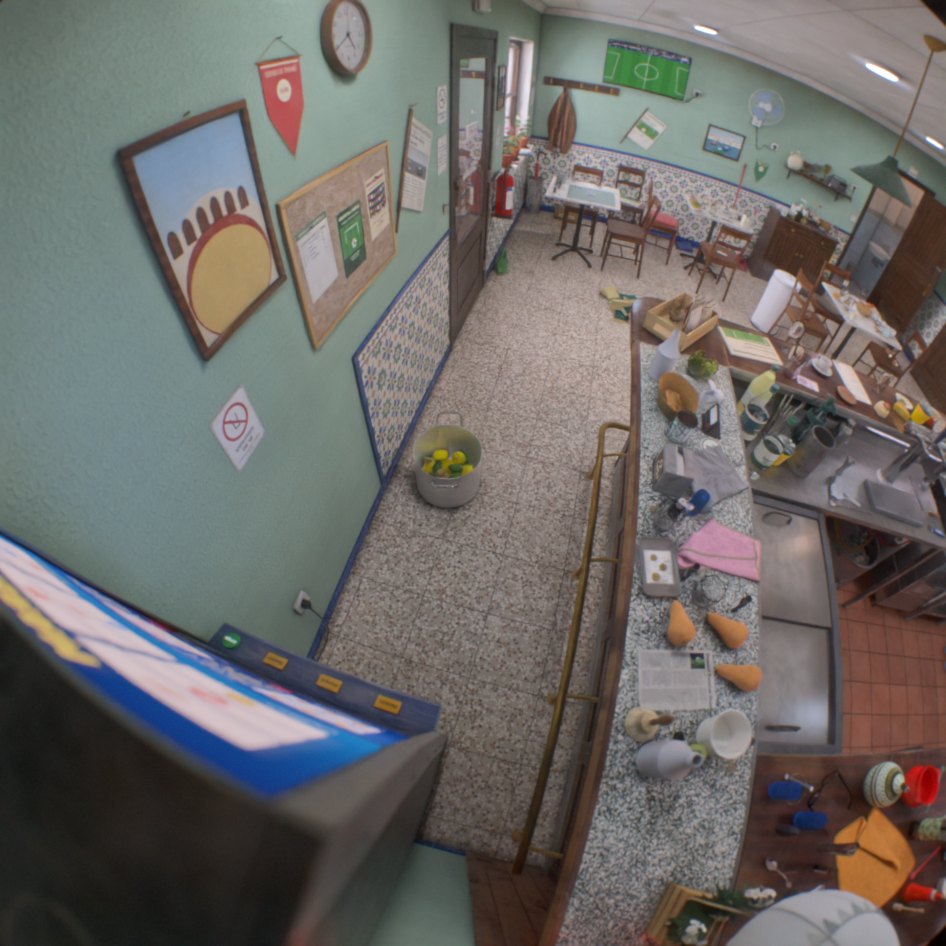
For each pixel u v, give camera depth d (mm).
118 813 99
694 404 1348
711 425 1299
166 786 109
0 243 326
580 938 550
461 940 610
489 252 3617
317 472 1570
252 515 1203
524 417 2769
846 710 1614
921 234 2830
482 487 2455
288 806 111
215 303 830
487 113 2327
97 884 78
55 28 214
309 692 899
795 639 1139
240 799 111
